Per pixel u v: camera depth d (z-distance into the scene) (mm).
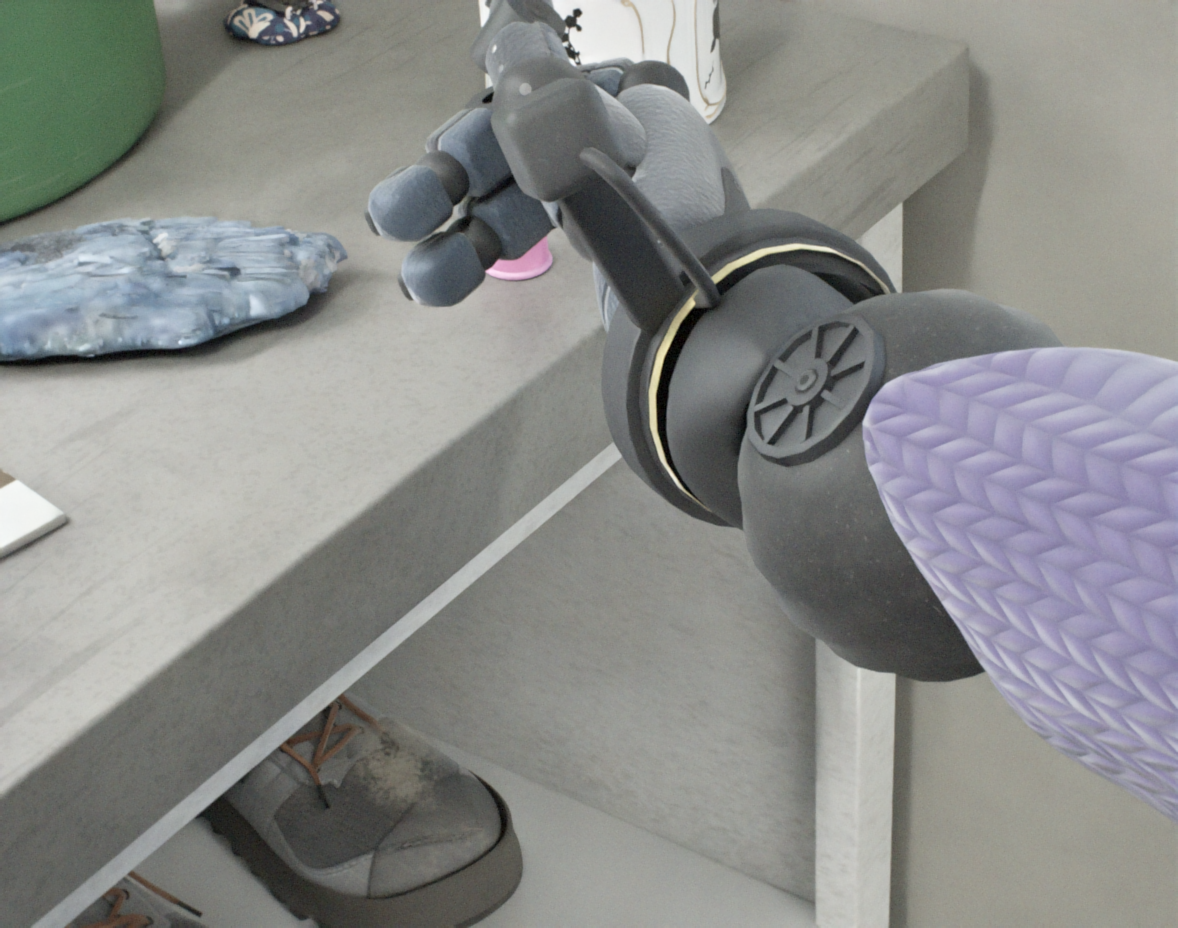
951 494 377
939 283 880
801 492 412
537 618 1054
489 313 663
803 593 419
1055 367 384
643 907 1042
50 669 542
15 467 613
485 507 632
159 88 778
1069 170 821
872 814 988
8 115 707
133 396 638
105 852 541
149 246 652
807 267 474
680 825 1068
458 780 1043
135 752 541
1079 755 361
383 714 1086
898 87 769
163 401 635
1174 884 959
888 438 397
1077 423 366
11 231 723
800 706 981
